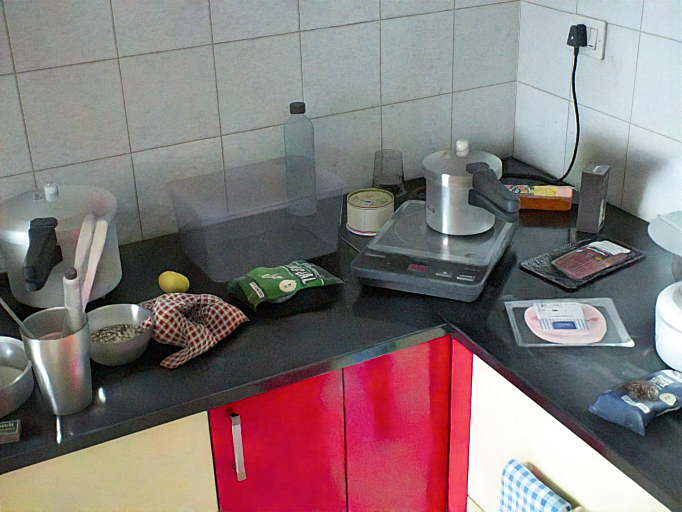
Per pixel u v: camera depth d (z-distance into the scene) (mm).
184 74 1917
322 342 1613
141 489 1505
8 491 1390
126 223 1982
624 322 1645
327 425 1643
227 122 2004
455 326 1649
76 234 1638
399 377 1681
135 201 1973
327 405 1625
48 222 1617
